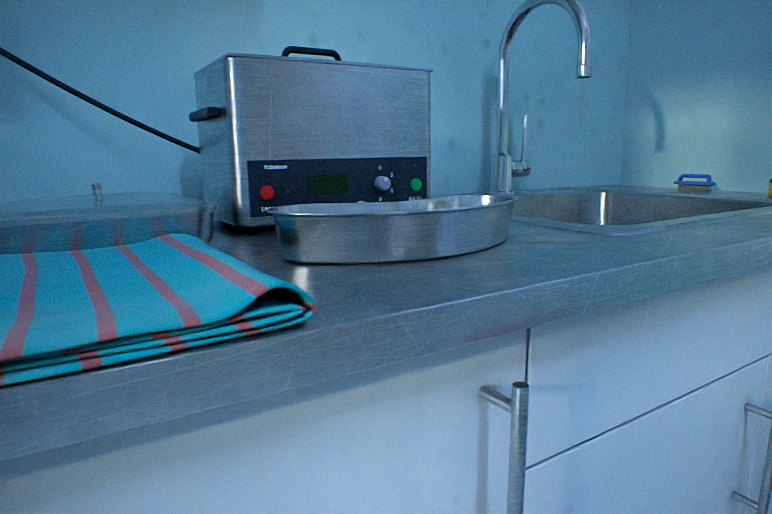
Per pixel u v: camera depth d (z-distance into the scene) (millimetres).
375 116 648
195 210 492
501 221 489
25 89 685
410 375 361
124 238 468
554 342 436
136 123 658
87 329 232
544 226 623
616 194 1096
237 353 251
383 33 949
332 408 332
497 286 351
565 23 1184
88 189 744
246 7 817
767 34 1046
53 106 705
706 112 1171
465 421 396
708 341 578
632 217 1068
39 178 710
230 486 304
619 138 1350
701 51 1163
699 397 588
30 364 215
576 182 1288
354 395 339
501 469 427
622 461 523
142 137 770
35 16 677
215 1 792
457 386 386
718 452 641
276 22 845
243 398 257
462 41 1042
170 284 330
